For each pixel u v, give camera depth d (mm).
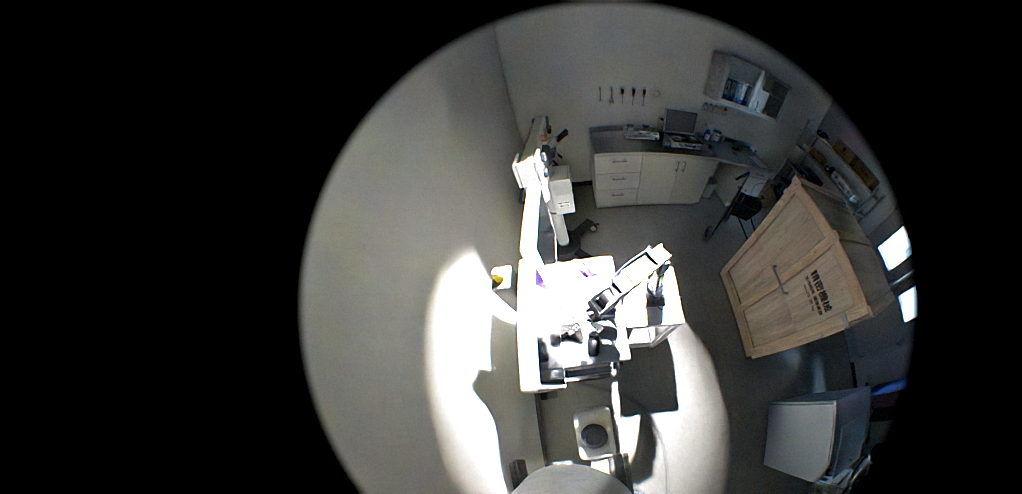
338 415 147
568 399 1719
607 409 1228
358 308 285
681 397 1719
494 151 1176
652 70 1173
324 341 159
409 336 489
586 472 347
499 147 1257
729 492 1320
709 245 2319
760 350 1586
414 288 535
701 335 1924
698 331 1939
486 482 647
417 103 312
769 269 1391
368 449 197
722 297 2071
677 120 1688
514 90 1208
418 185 501
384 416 301
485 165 1066
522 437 1199
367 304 320
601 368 1638
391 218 397
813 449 836
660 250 705
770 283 1388
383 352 363
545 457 1483
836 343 1830
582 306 1072
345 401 185
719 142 1961
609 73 1212
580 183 2647
